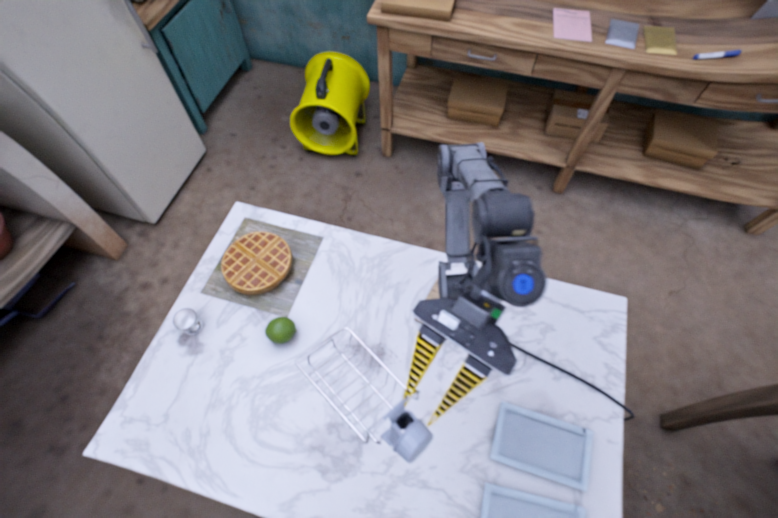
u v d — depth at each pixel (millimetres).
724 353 1893
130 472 1671
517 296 514
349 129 2446
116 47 1756
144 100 1954
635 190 2362
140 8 2024
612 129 2300
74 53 1611
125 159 1932
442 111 2381
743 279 2078
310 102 2140
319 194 2365
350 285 1100
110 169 1868
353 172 2445
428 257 1141
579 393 959
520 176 2419
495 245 534
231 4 2550
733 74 1573
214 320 1054
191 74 2345
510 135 2282
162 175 2187
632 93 1758
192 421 935
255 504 854
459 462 890
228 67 2645
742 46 1635
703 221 2254
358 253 1149
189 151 2343
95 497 1635
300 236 1177
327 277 1112
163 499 1623
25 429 1764
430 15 1747
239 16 2713
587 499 853
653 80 1689
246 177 2429
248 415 941
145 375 986
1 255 1772
